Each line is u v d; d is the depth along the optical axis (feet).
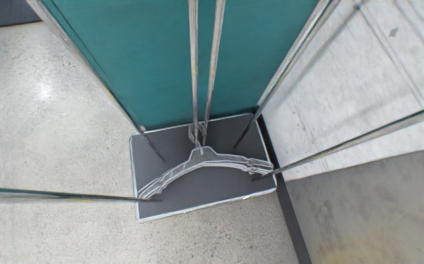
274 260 2.261
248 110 2.639
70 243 2.247
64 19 1.003
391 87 0.950
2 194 0.387
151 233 2.309
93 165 2.547
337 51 1.215
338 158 1.372
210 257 2.249
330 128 1.394
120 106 0.962
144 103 1.915
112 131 2.708
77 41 1.136
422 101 0.839
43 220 2.316
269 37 1.424
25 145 2.603
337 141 1.352
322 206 1.634
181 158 2.325
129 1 0.980
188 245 2.281
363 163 1.182
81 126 2.717
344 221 1.416
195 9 0.597
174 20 1.132
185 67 1.540
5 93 2.843
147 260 2.218
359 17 1.039
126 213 2.371
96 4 0.960
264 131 2.522
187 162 2.095
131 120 1.125
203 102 2.153
